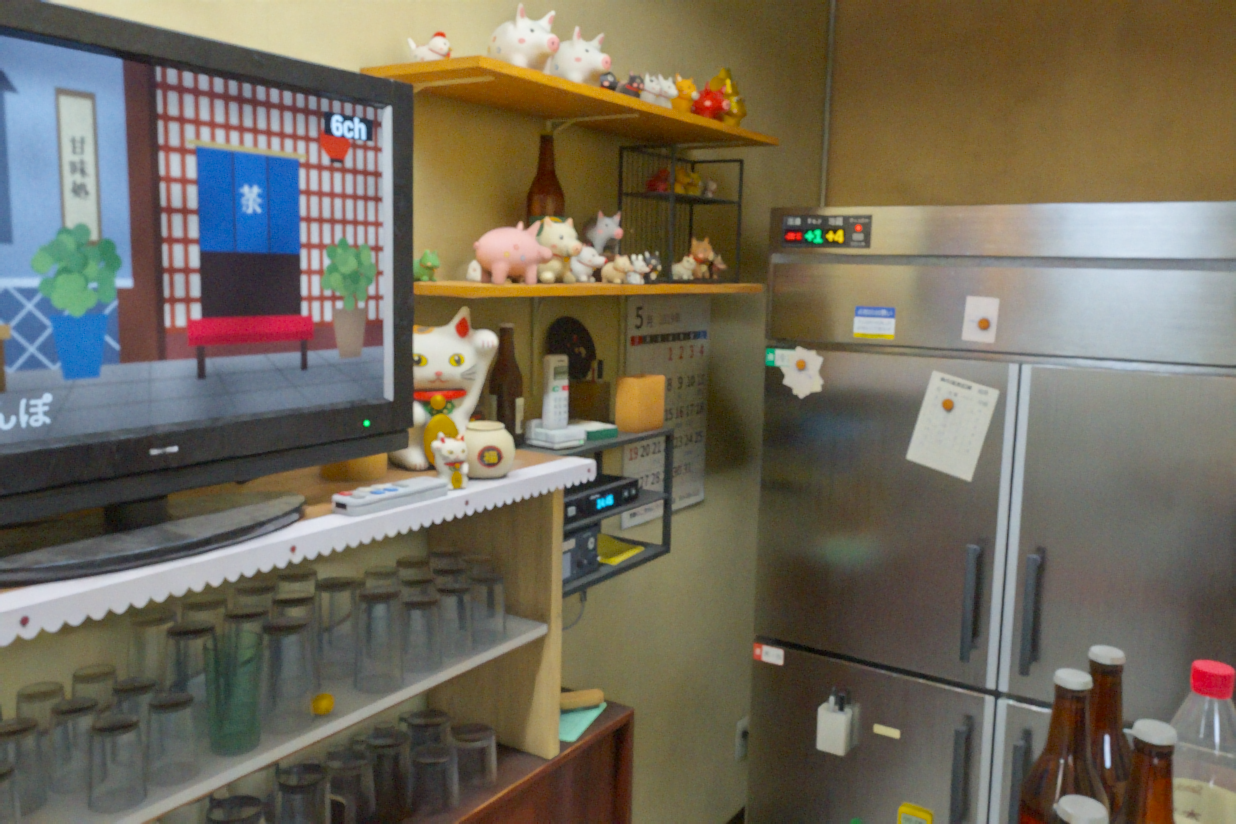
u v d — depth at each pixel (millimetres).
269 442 1300
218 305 1233
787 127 3149
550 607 1822
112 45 1089
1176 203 2047
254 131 1253
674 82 2305
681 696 2906
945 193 3207
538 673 1851
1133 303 2103
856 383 2428
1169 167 2877
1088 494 2179
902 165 3270
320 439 1368
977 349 2277
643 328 2546
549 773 1904
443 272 1941
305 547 1259
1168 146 2874
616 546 2254
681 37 2582
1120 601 2166
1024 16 3040
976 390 2282
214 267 1224
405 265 1469
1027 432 2233
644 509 2629
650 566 2694
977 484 2300
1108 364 2194
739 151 2900
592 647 2494
